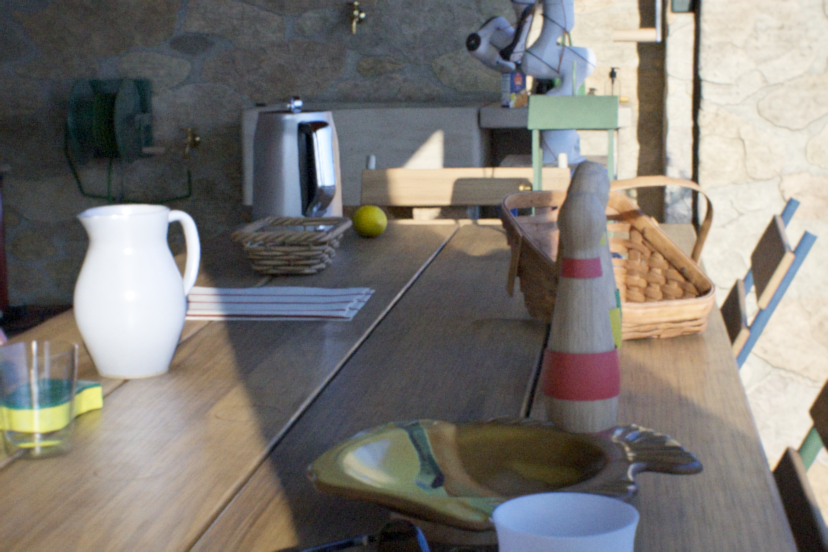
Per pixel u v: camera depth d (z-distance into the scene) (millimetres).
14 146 6536
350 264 2458
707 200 1875
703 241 1895
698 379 1622
